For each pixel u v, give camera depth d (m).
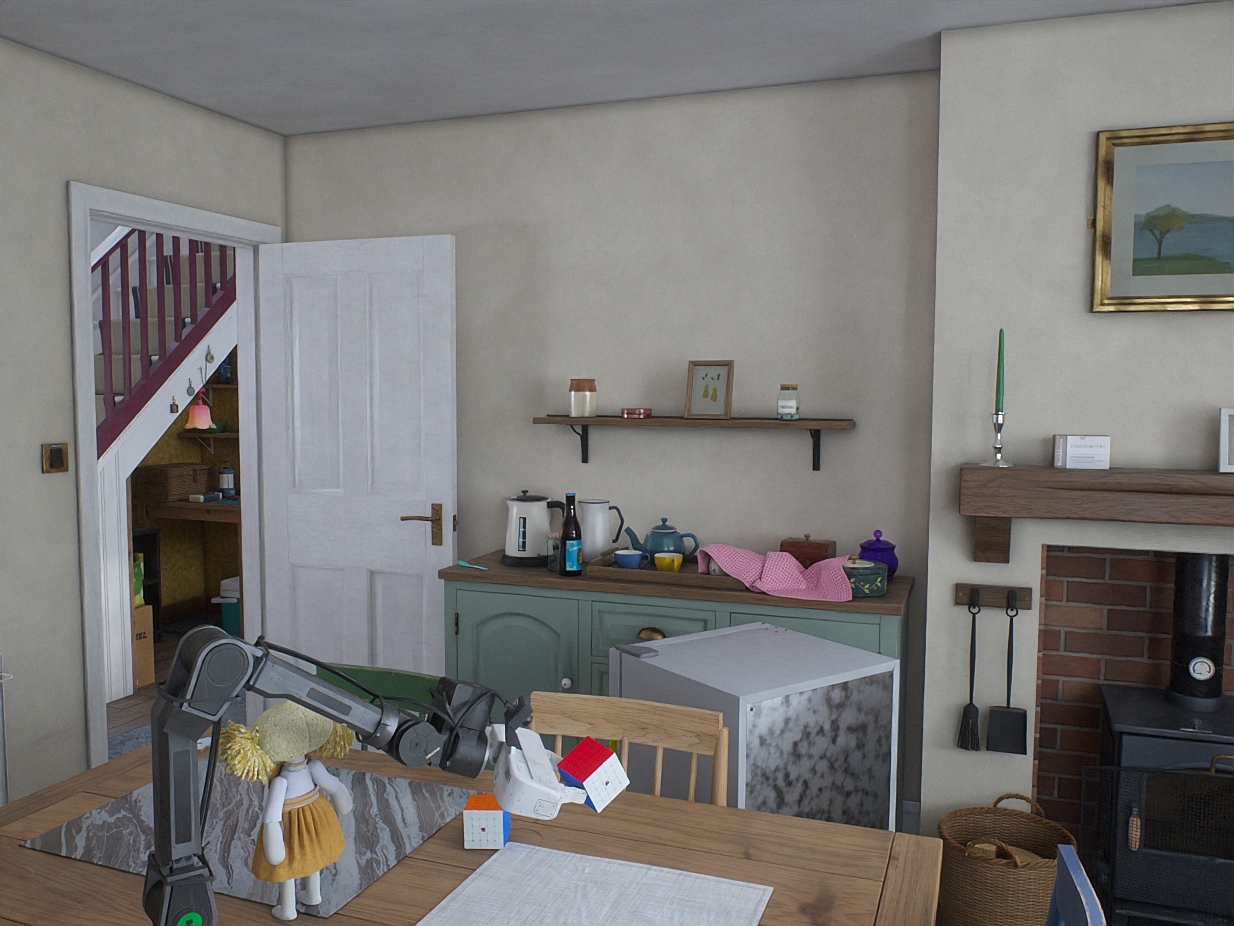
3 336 2.789
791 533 3.285
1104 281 2.582
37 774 2.930
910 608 3.167
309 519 3.754
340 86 3.221
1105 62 2.560
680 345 3.374
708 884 1.445
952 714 2.806
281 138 3.858
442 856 1.532
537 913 1.363
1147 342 2.571
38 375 2.898
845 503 3.217
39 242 2.886
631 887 1.436
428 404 3.560
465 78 3.137
